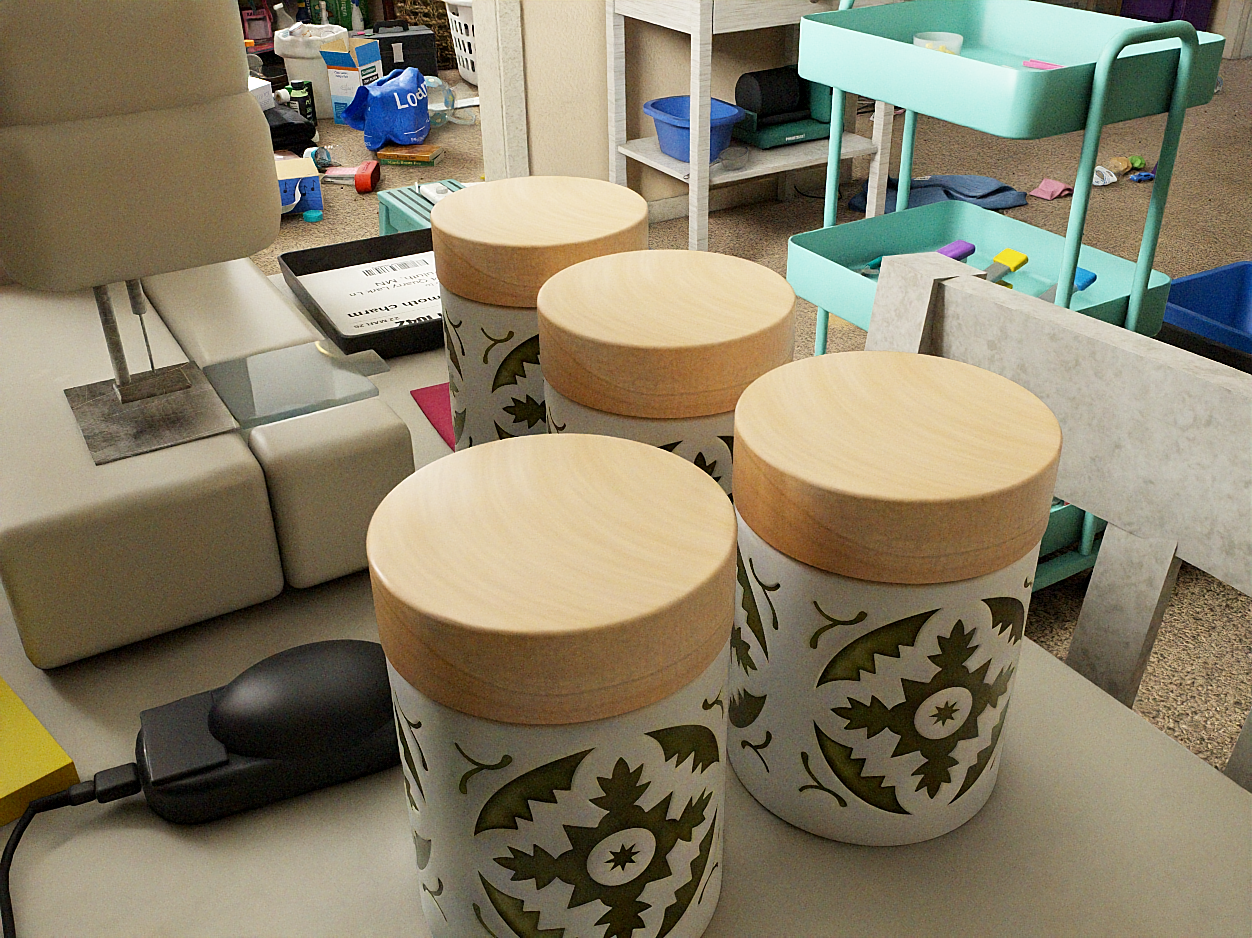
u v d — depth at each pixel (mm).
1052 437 372
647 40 3016
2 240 431
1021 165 3671
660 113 2861
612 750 315
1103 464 503
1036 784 438
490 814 328
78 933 387
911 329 557
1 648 513
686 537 327
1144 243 1481
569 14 2879
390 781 443
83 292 661
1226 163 3662
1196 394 459
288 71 4209
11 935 381
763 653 399
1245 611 1741
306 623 526
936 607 362
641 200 577
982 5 1723
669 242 3117
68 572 472
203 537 495
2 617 532
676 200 3253
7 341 605
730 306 465
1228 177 3540
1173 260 2961
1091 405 499
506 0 2773
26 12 403
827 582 366
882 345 575
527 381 560
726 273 496
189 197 449
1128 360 478
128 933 386
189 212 452
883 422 382
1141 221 3213
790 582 375
